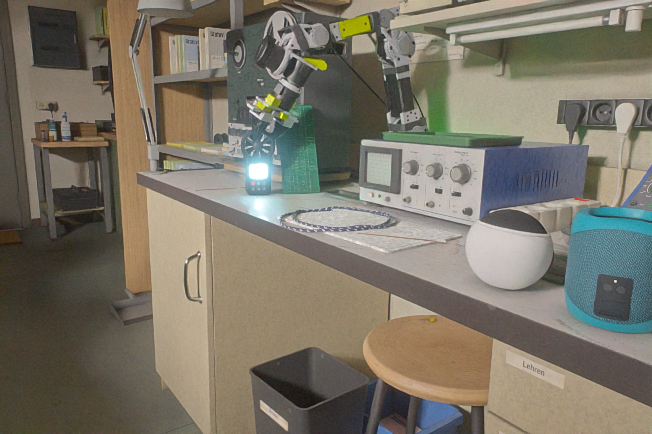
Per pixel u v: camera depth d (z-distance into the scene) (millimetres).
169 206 1527
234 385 1453
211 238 1334
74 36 4116
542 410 561
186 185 1419
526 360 570
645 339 491
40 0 4054
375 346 996
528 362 568
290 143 1333
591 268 502
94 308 2604
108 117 4487
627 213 544
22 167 4168
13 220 4209
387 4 1635
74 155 4384
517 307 564
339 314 1639
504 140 977
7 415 1701
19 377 1937
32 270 3190
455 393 846
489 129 1370
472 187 897
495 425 615
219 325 1390
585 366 488
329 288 1596
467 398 842
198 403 1493
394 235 866
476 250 602
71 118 4321
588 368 486
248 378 1477
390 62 1323
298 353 1486
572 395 530
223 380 1429
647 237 473
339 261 798
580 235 512
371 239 836
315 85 1378
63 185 4375
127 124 2643
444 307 627
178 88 2763
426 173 956
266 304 1468
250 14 2329
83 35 4267
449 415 1444
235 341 1429
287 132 1337
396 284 695
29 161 4199
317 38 1175
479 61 1374
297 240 895
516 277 585
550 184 1004
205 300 1363
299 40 1157
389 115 1383
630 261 480
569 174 1038
